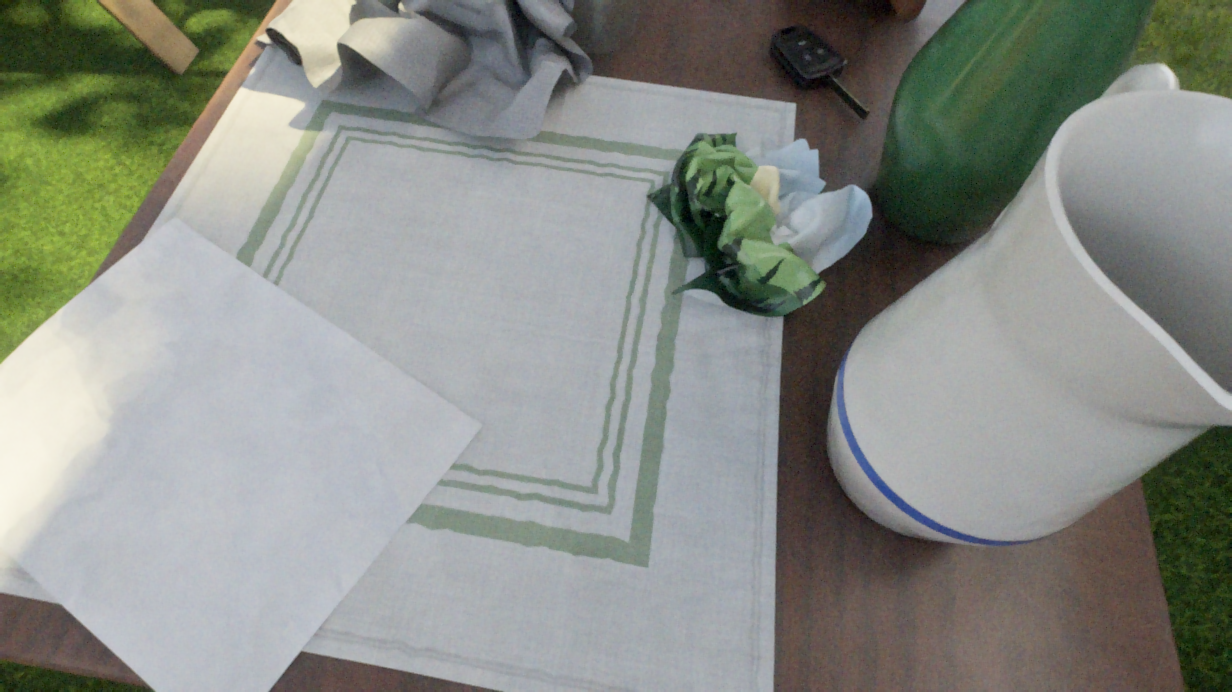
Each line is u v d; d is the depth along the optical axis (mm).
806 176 405
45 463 323
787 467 336
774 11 509
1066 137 175
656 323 373
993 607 307
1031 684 292
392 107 446
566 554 311
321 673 286
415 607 298
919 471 246
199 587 298
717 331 372
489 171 422
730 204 359
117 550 305
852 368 280
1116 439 189
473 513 319
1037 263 172
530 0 409
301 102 445
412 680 285
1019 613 306
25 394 340
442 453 332
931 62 329
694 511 323
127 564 302
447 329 367
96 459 325
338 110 442
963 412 217
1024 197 181
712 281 363
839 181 429
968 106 314
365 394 345
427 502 321
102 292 369
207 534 309
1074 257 158
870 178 431
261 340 358
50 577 298
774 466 335
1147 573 317
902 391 241
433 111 441
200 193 406
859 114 452
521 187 417
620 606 301
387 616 296
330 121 437
